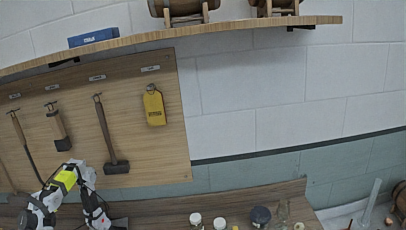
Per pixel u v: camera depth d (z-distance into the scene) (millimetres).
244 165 1000
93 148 925
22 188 1014
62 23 744
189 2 589
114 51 796
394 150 1008
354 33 780
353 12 748
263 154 981
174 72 812
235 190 1024
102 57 802
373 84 863
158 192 1048
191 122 913
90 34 648
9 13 710
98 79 810
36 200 605
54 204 639
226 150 967
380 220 1020
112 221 1042
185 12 623
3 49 762
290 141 960
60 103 842
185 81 848
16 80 798
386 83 861
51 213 641
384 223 995
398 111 918
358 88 870
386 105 904
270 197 1042
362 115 921
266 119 916
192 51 806
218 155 975
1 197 1072
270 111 903
